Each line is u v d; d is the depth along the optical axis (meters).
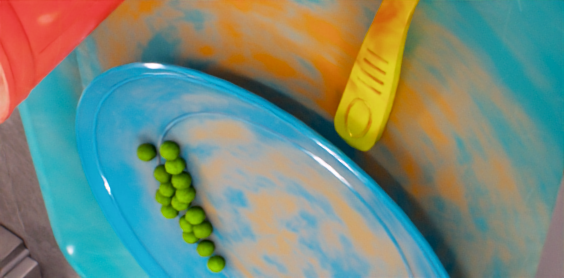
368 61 0.336
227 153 0.438
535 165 0.338
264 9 0.370
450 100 0.343
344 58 0.361
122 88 0.436
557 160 0.330
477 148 0.349
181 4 0.397
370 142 0.372
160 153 0.455
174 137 0.456
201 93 0.417
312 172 0.410
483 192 0.362
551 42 0.301
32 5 0.306
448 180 0.369
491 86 0.327
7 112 0.317
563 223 0.095
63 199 0.545
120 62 0.449
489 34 0.314
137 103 0.447
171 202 0.478
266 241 0.465
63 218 0.556
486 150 0.347
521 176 0.345
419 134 0.363
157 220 0.508
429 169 0.371
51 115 0.500
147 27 0.420
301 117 0.397
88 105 0.455
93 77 0.471
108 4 0.336
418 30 0.331
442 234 0.391
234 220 0.470
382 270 0.425
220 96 0.410
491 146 0.345
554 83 0.311
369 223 0.409
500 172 0.350
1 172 0.615
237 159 0.437
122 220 0.511
